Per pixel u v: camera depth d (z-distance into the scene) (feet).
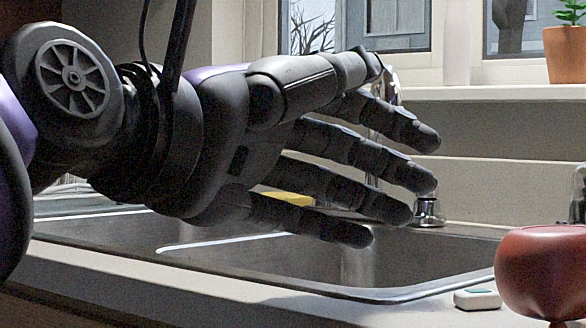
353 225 2.498
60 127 1.524
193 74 1.890
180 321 2.652
